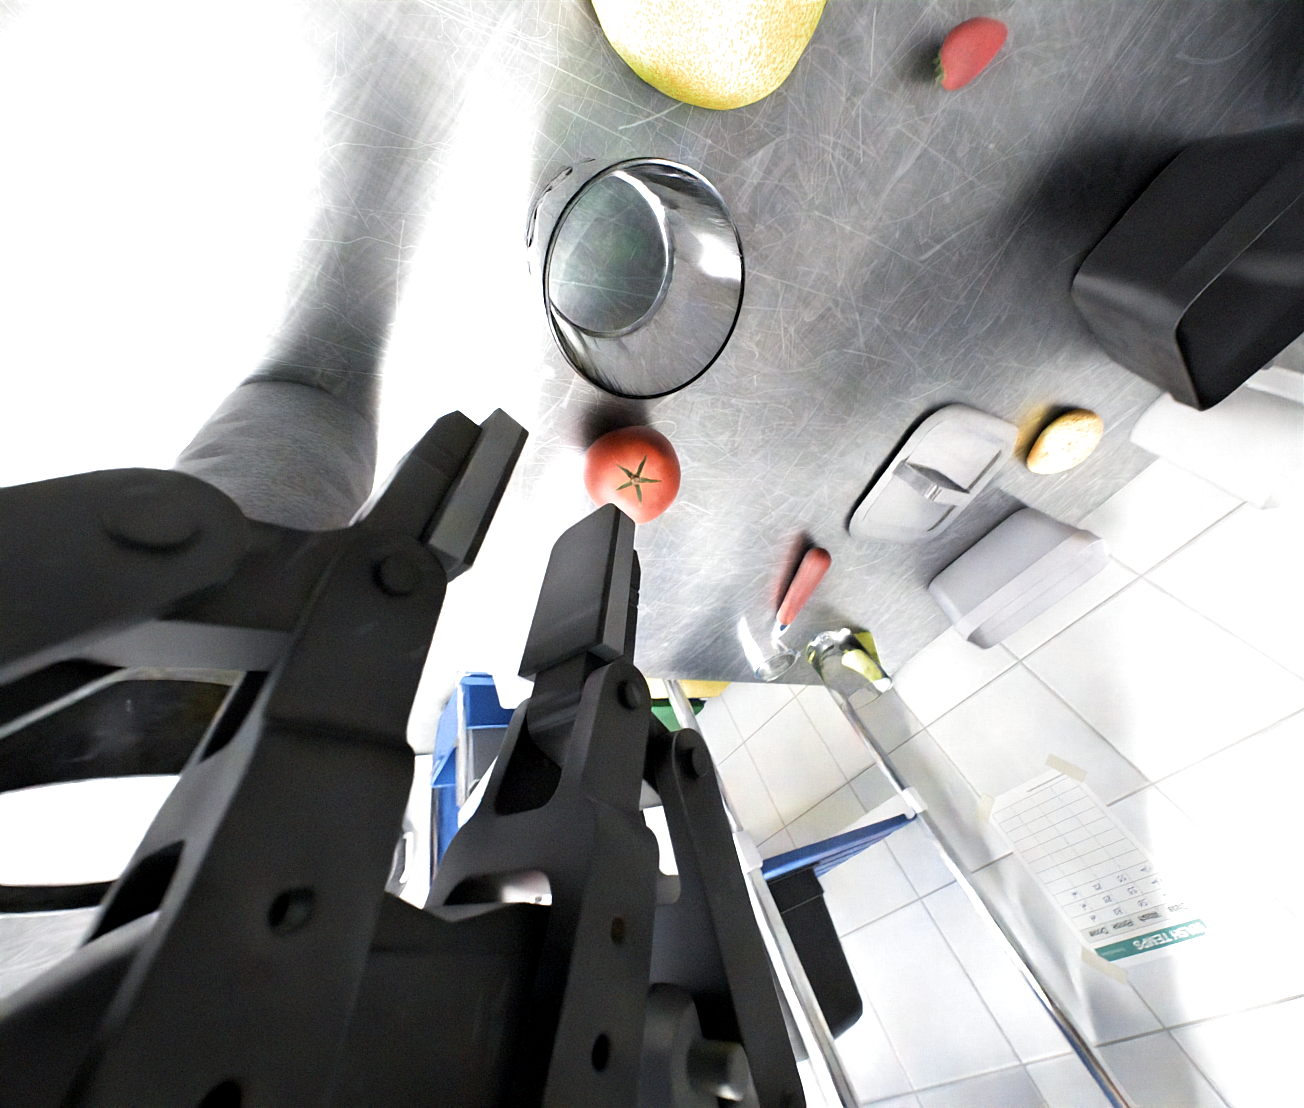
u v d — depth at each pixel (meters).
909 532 0.517
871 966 0.793
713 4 0.139
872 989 0.785
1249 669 0.544
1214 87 0.287
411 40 0.164
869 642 0.660
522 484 0.302
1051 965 0.622
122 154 0.158
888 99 0.228
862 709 0.901
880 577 0.573
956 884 0.723
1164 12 0.247
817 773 0.947
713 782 0.081
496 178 0.196
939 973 0.716
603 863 0.051
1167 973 0.544
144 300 0.183
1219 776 0.545
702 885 0.069
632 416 0.297
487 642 0.394
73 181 0.158
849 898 0.846
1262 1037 0.487
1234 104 0.300
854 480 0.424
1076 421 0.455
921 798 0.787
